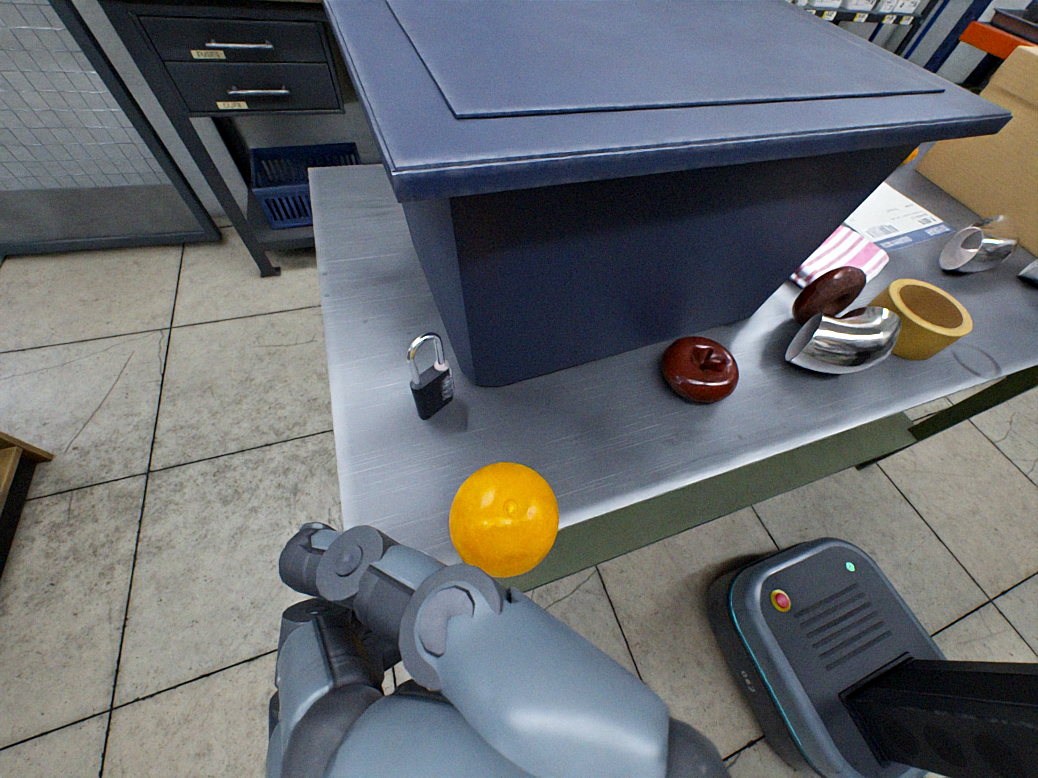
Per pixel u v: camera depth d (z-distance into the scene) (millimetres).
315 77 1182
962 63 1973
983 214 729
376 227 514
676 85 241
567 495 348
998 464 1562
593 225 256
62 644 937
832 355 420
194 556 1067
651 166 208
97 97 1381
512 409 389
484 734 61
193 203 1541
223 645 971
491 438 369
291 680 82
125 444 1205
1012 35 1550
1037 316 581
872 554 1297
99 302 1476
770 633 902
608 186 233
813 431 418
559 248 262
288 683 83
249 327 1494
